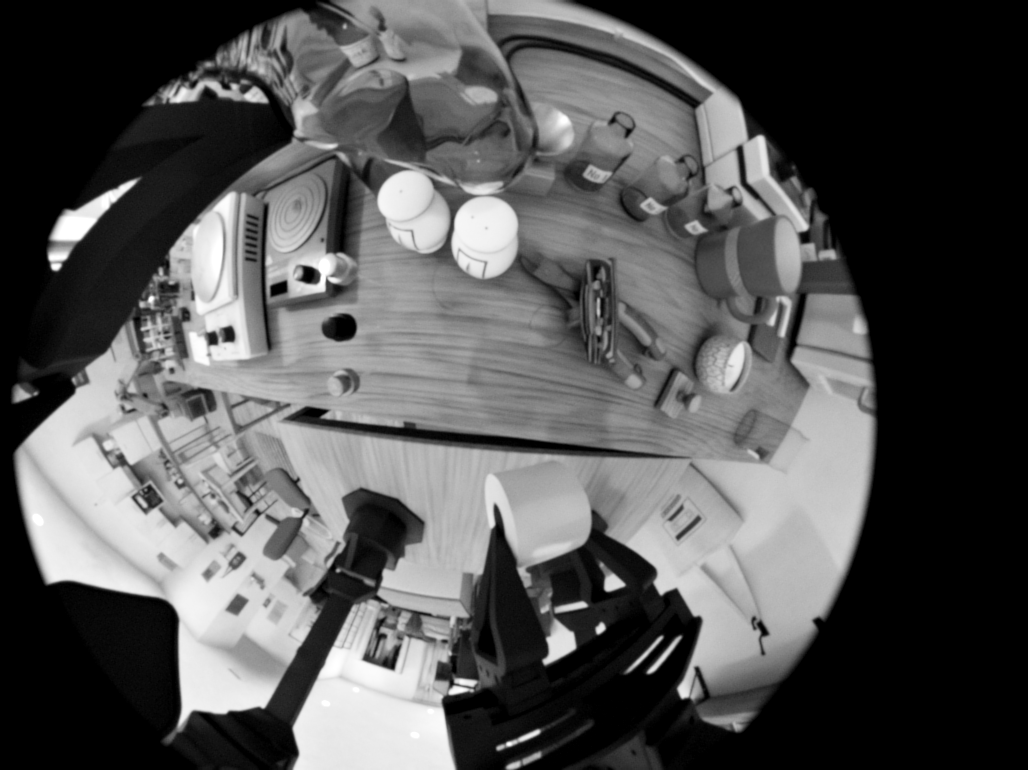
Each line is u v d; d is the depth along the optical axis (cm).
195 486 182.6
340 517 43.8
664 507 46.9
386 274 17.0
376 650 345.9
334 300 18.9
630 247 11.0
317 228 13.0
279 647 188.9
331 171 9.8
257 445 189.3
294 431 32.7
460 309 17.7
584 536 8.3
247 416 169.3
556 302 15.6
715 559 20.7
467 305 17.4
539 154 6.1
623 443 20.4
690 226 6.0
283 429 33.2
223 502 145.4
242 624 141.1
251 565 206.1
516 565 8.1
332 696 133.3
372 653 357.2
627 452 24.8
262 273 17.9
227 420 87.9
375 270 17.0
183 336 25.8
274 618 242.8
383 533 31.6
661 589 34.9
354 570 26.6
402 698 220.8
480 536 36.4
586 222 11.2
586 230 11.6
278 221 12.2
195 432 188.5
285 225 12.5
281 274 15.5
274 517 299.9
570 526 8.1
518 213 12.4
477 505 32.0
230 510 157.7
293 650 196.1
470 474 29.1
